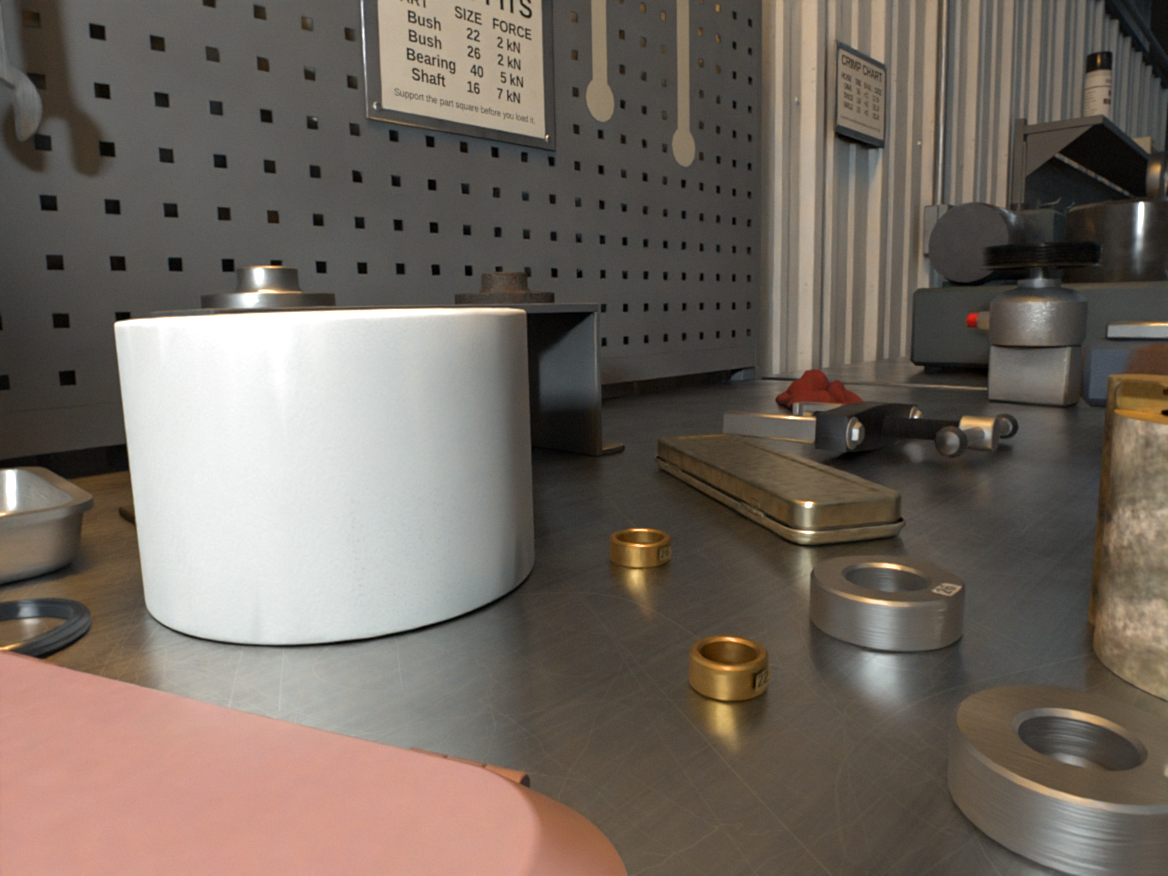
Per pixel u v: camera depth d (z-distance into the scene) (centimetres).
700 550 33.8
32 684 15.1
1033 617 25.6
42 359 49.8
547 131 79.1
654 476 49.0
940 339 118.5
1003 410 75.3
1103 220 108.2
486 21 72.3
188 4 54.0
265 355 23.3
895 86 150.8
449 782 11.7
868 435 54.4
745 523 37.9
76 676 15.4
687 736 19.1
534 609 27.5
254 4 57.4
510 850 10.2
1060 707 16.8
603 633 25.3
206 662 23.7
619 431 67.5
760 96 106.8
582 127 82.9
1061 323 75.1
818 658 23.1
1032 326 76.0
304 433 23.7
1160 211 103.7
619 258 89.0
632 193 89.6
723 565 31.8
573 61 81.1
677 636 25.0
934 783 16.8
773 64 119.8
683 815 16.0
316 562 24.4
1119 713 16.4
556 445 58.9
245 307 39.0
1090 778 14.2
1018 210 132.2
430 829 10.7
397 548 25.2
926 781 16.9
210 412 23.8
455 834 10.5
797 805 16.3
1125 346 59.4
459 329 25.8
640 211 90.9
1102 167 246.6
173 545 25.3
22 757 12.5
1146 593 20.3
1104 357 60.3
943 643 23.4
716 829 15.6
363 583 24.8
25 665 15.9
